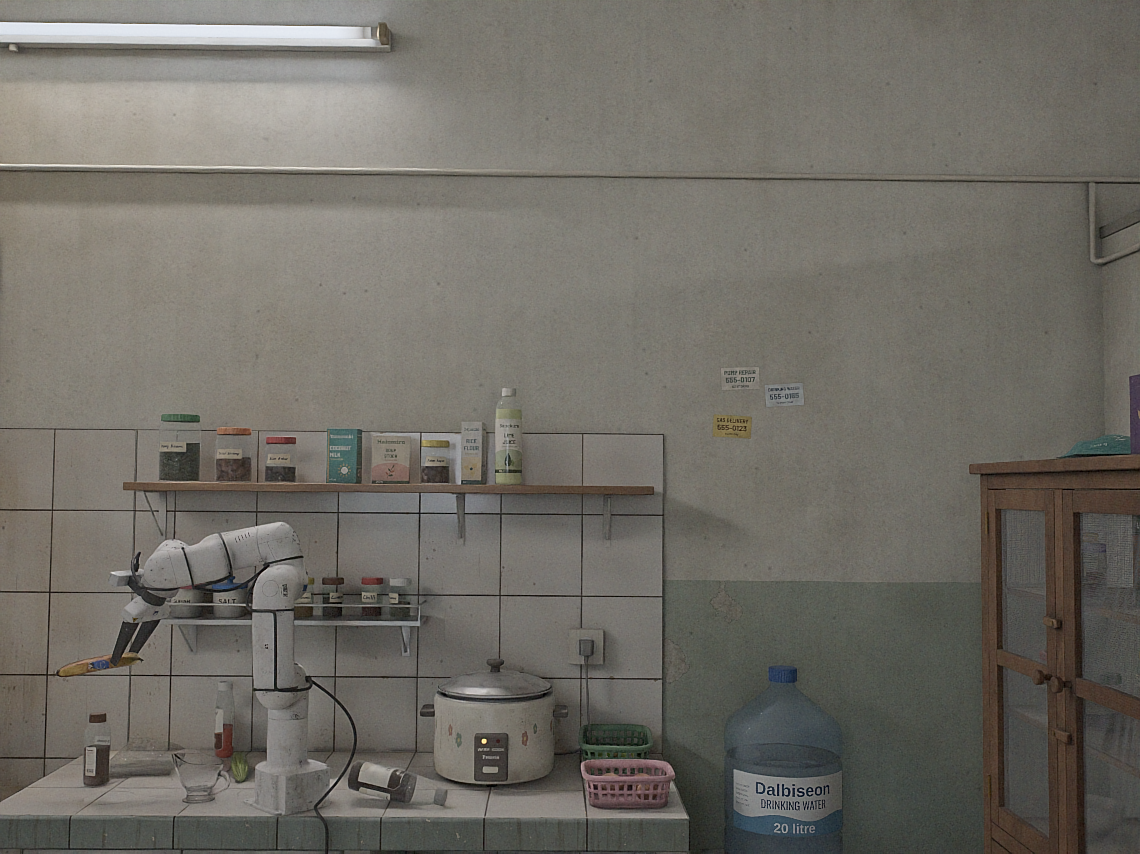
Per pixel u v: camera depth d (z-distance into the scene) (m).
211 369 2.854
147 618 2.366
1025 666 2.162
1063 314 2.883
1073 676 1.961
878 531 2.850
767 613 2.837
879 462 2.859
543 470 2.842
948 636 2.839
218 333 2.858
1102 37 2.921
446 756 2.489
